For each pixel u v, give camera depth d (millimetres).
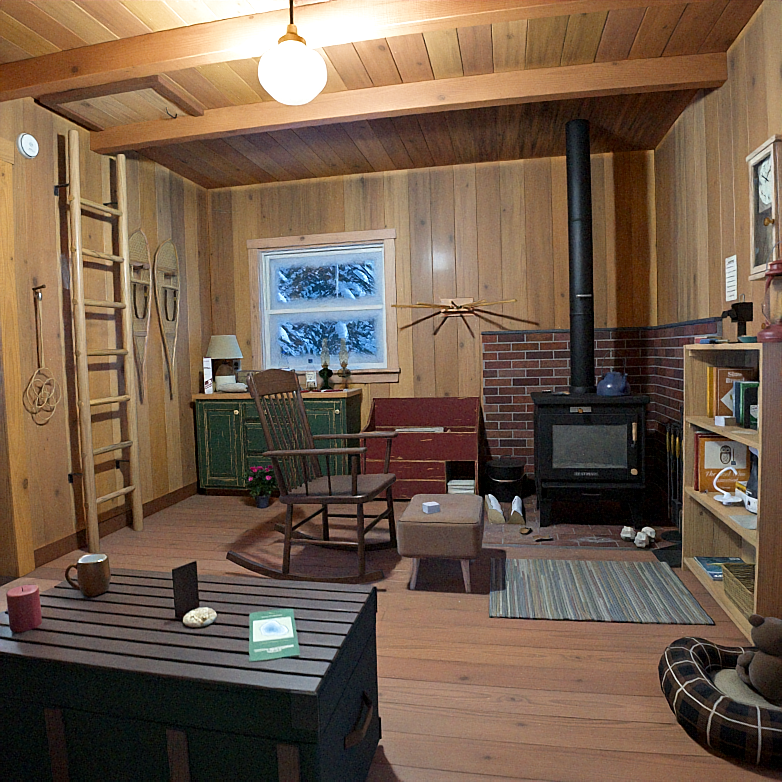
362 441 4180
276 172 4436
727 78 2683
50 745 1166
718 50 2668
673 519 3159
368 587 1517
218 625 1314
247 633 1273
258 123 3175
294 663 1142
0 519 2824
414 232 4477
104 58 2468
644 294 4164
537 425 3432
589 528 3402
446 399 4478
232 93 3049
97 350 3266
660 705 1674
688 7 2315
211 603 1435
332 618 1340
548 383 4309
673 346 3659
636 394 3414
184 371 4436
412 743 1556
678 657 1674
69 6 2186
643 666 1893
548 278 4295
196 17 2324
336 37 2286
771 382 1817
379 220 4527
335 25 2251
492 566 2833
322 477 3127
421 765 1467
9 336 2801
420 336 4516
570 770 1424
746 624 2002
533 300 4327
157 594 1494
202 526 3676
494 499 3751
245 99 3130
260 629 1286
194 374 4582
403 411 4553
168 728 1106
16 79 2569
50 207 3094
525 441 4367
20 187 2887
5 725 1200
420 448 4097
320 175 4552
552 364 4295
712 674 1718
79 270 3112
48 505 3053
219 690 1084
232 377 4596
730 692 1618
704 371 2625
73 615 1369
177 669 1123
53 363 3113
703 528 2665
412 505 2755
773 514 1838
